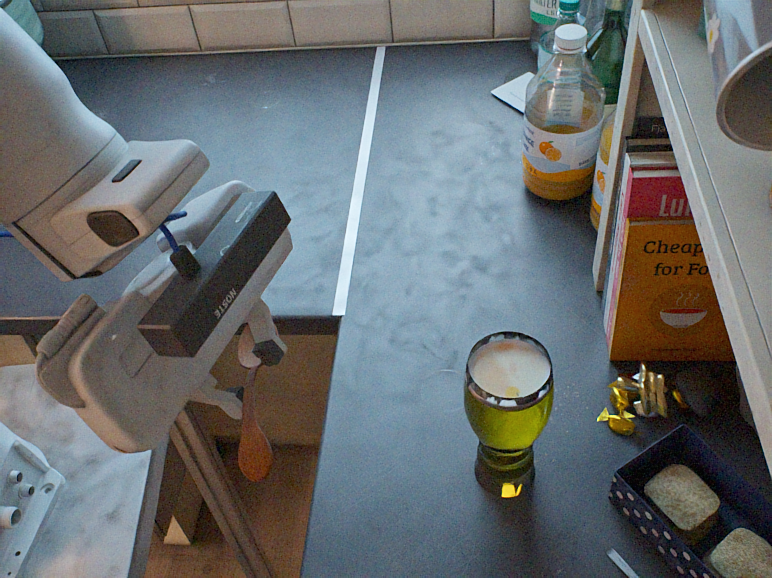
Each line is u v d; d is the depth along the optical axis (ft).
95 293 3.576
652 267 2.756
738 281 1.574
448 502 2.699
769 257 1.614
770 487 2.641
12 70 1.334
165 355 1.434
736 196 1.754
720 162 1.842
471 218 3.724
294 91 4.652
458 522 2.645
